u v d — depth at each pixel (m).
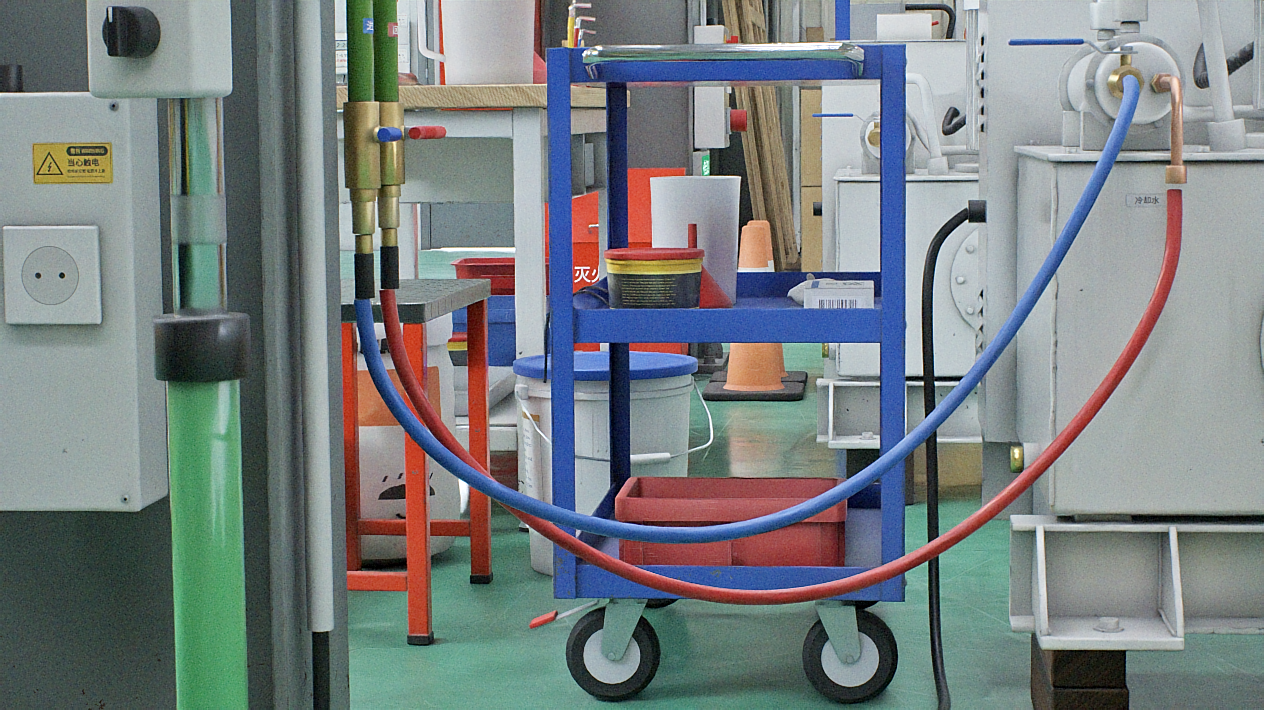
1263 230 2.589
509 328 5.302
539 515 2.350
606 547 3.489
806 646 3.167
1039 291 2.476
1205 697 3.190
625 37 7.313
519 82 4.485
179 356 1.550
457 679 3.337
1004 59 3.221
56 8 2.278
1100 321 2.615
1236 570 2.683
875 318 3.072
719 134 7.199
